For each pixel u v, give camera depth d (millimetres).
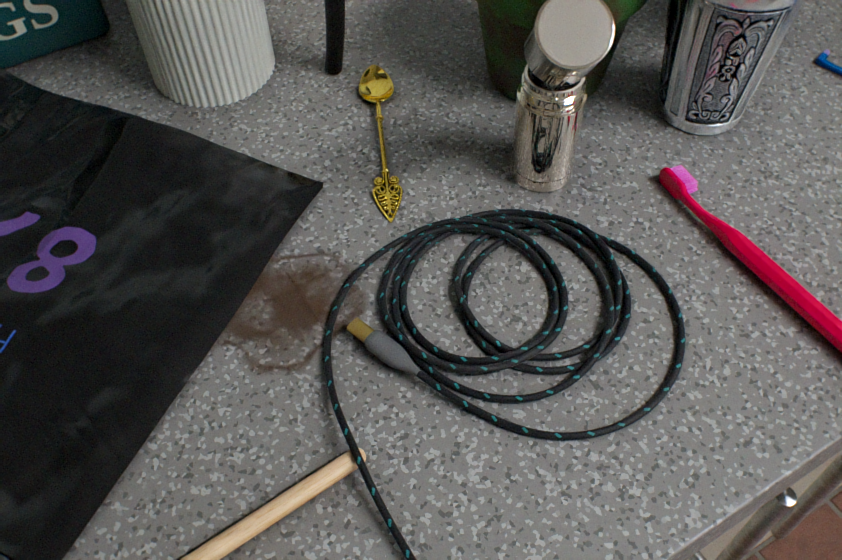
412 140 495
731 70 446
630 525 353
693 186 459
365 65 537
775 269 419
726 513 355
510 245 445
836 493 1303
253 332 413
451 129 500
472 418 384
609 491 362
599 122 502
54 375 395
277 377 398
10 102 512
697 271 433
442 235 445
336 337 412
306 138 497
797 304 409
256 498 362
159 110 514
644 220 455
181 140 482
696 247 443
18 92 517
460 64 536
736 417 382
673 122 496
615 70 531
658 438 377
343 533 352
